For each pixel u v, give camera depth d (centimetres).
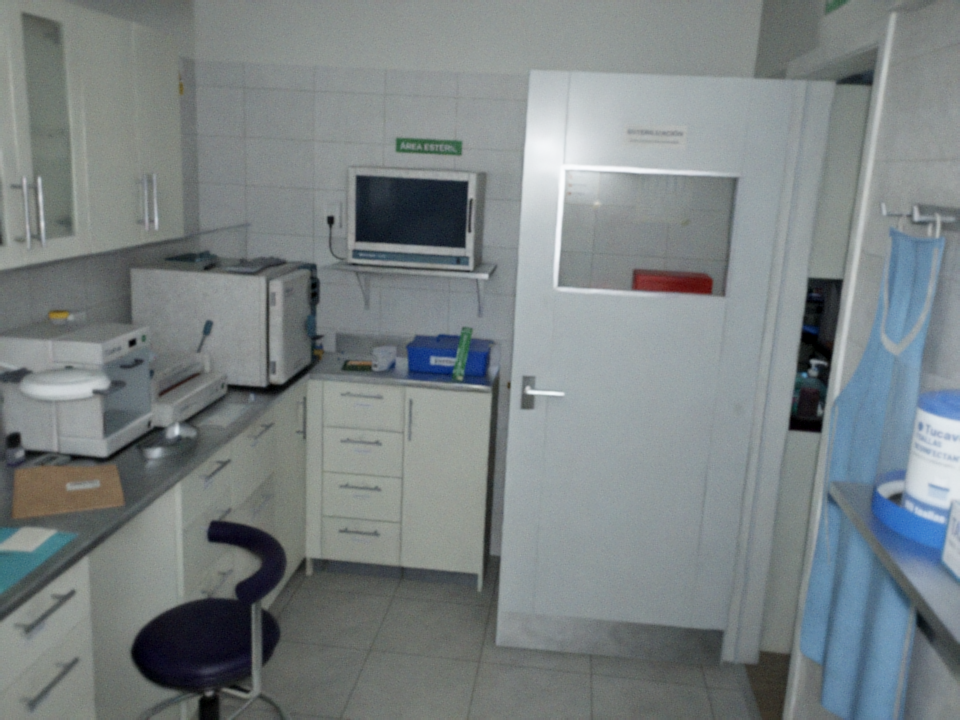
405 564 363.9
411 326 381.4
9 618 171.2
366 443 350.0
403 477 355.5
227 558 281.5
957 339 146.9
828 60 234.2
